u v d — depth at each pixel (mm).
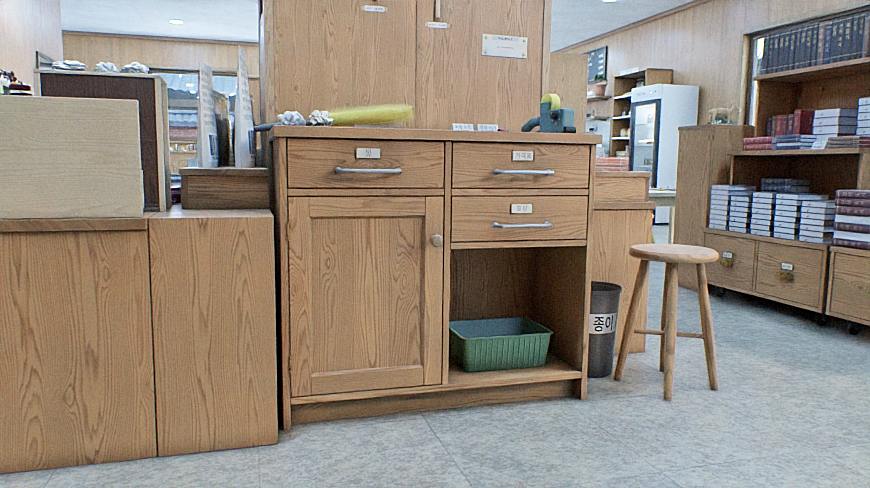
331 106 1999
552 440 1665
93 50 10300
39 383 1451
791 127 3404
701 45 7836
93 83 1564
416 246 1759
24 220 1393
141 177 1471
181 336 1526
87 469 1479
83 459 1496
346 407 1787
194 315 1529
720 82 7538
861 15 2949
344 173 1671
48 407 1462
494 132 1761
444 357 1811
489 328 2132
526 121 2188
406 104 2065
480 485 1427
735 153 3478
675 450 1615
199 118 1832
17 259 1410
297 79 1960
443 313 1795
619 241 2378
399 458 1553
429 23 2054
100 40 10312
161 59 10595
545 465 1526
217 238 1523
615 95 9017
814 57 3197
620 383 2110
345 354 1738
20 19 6373
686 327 2861
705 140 3602
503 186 1801
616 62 9631
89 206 1436
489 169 1783
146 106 1603
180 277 1510
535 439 1670
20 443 1455
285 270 1656
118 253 1466
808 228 2894
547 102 1944
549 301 2141
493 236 1810
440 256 1772
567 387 1980
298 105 1970
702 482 1452
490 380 1860
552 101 1932
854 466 1539
